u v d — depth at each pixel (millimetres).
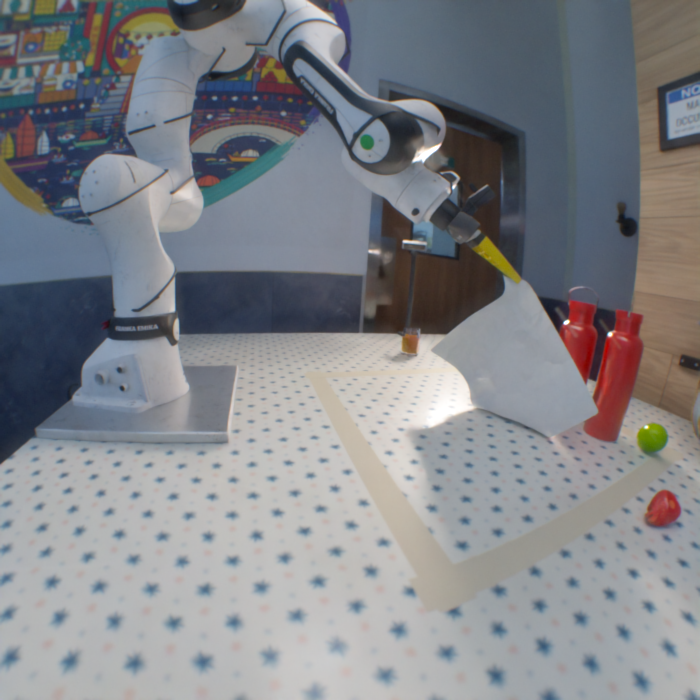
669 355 579
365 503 302
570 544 224
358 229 1386
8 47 605
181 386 480
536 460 380
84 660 98
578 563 200
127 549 190
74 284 1051
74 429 317
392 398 593
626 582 167
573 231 1688
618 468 339
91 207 290
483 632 153
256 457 367
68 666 91
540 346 451
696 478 284
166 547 205
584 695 97
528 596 177
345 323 1478
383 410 537
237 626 152
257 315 1355
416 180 419
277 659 133
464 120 1411
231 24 288
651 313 629
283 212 1274
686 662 94
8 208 839
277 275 1333
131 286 383
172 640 129
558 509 277
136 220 342
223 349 857
